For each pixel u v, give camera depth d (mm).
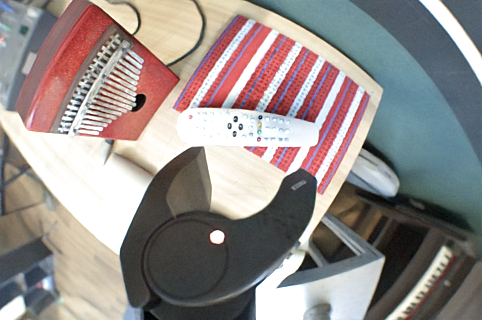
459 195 304
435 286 350
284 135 223
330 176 253
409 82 200
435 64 123
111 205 254
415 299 370
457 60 94
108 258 1149
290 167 251
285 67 236
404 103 252
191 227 73
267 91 240
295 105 242
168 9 226
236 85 239
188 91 240
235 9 227
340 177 257
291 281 366
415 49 131
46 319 1402
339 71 236
